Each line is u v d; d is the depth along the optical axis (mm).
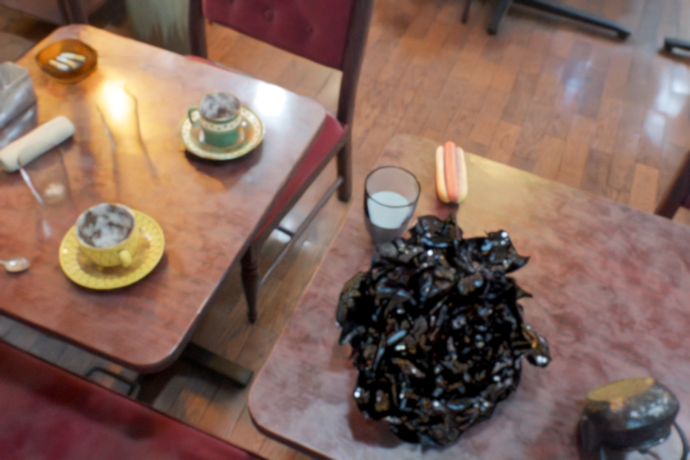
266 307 1677
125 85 1210
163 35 2041
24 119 1136
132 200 1038
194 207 1038
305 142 1151
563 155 2124
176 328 899
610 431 771
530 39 2530
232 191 1066
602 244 1052
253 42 2386
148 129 1143
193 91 1216
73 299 916
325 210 1899
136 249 945
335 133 1584
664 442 846
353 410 842
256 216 1036
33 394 1051
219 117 1145
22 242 971
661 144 2194
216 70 1260
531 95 2310
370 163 2035
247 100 1211
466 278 837
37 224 994
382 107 2209
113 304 915
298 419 829
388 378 815
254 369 1564
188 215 1027
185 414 1481
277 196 1083
